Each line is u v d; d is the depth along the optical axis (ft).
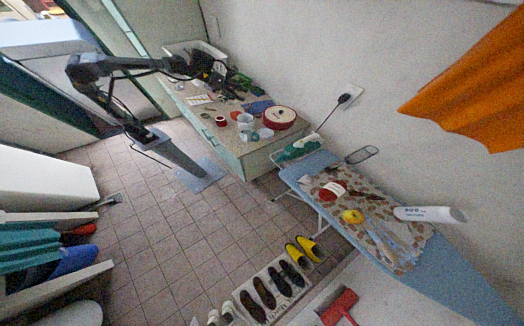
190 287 3.316
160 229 3.941
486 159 1.245
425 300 2.036
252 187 4.730
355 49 1.433
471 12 0.888
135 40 2.911
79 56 1.292
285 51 2.040
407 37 1.139
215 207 4.327
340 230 1.694
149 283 3.324
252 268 3.559
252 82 3.149
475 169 1.339
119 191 4.467
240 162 2.531
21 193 2.777
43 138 4.526
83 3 2.893
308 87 2.140
